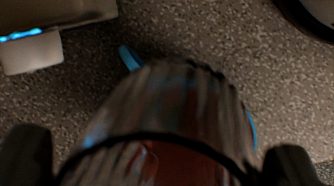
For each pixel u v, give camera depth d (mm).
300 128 491
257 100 484
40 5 194
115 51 470
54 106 475
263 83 482
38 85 471
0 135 477
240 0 468
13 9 194
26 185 116
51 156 150
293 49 478
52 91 473
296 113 488
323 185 126
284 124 490
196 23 469
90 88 474
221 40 473
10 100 472
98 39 467
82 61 470
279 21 473
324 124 492
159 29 468
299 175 130
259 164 495
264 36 474
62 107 476
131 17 465
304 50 478
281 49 477
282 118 488
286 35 475
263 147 492
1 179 115
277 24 473
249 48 475
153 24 467
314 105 488
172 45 471
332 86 486
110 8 354
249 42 474
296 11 454
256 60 478
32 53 300
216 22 470
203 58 475
